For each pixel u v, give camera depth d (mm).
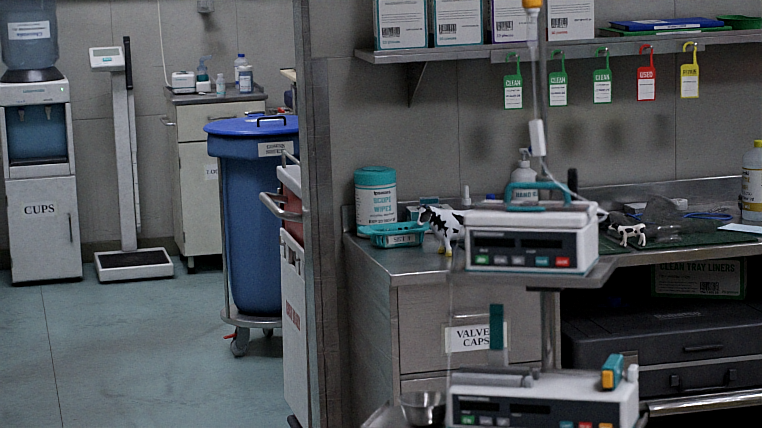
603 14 4522
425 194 4496
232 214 6463
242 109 7950
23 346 6842
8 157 7962
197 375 6326
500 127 4511
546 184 2754
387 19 4223
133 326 7100
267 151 6318
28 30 7774
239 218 6450
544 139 2805
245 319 6490
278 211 4695
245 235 6451
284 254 5021
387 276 3964
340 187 4442
